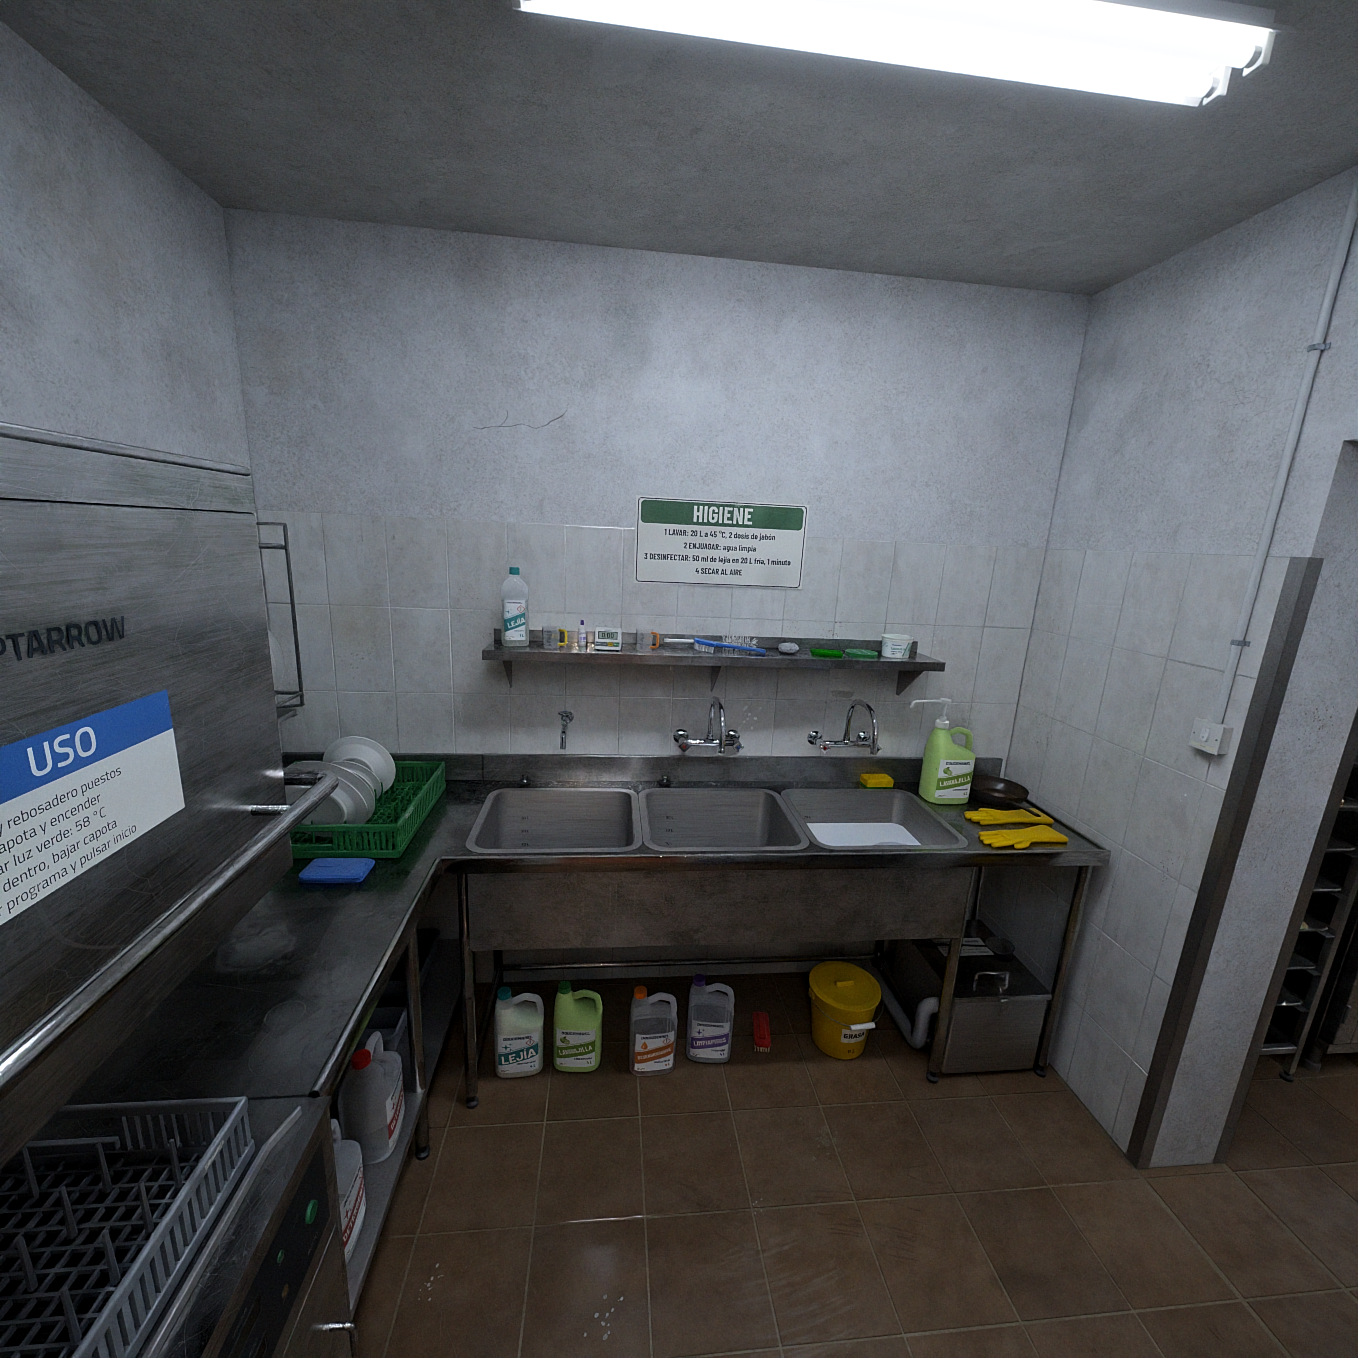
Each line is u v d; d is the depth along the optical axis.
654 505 2.121
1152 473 1.868
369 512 2.039
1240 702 1.591
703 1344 1.412
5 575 0.453
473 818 1.970
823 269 2.008
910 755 2.457
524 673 2.217
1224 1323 1.498
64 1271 0.741
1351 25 1.018
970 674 2.401
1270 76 1.132
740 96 1.249
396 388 1.961
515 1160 1.803
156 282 1.547
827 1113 2.000
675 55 1.151
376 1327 1.414
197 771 0.671
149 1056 1.052
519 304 1.941
